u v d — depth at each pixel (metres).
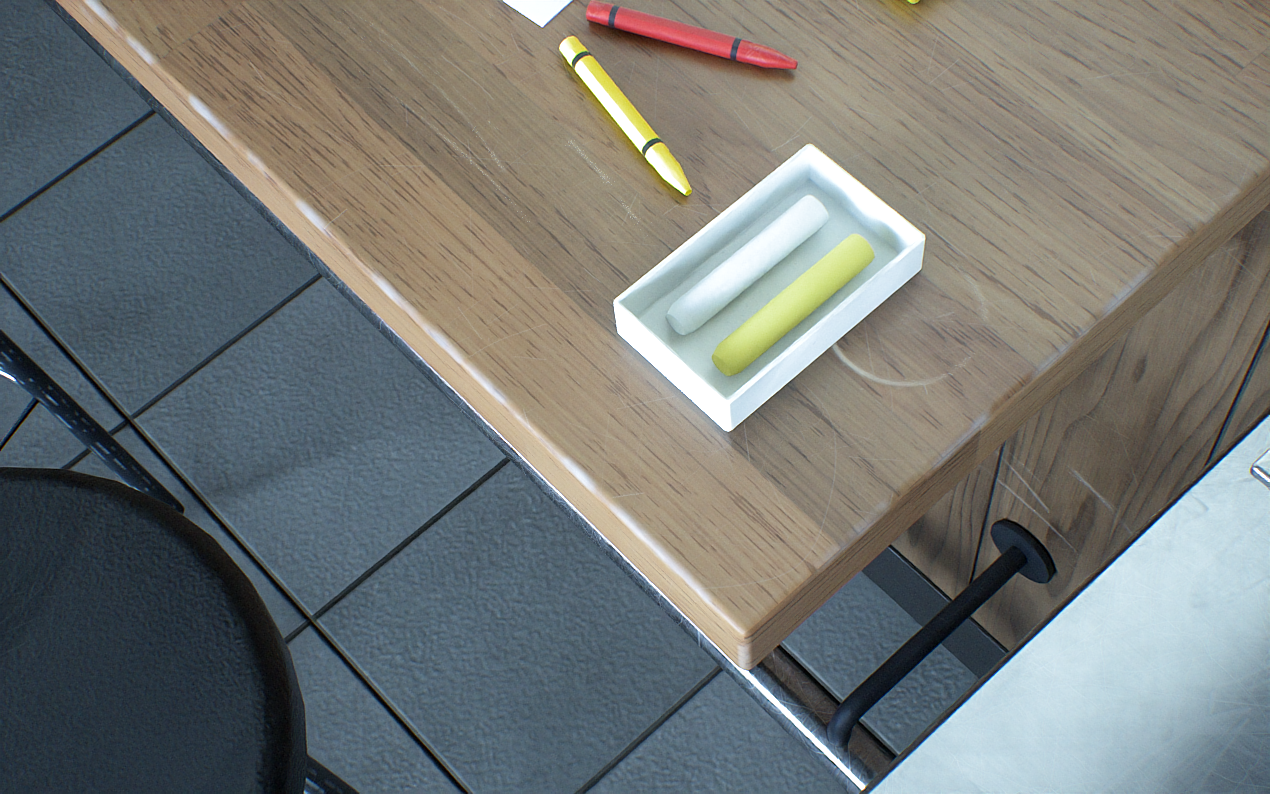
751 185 0.732
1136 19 0.757
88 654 0.963
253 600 0.979
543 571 1.807
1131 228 0.711
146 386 1.934
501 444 1.593
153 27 0.791
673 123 0.749
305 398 1.914
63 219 2.039
